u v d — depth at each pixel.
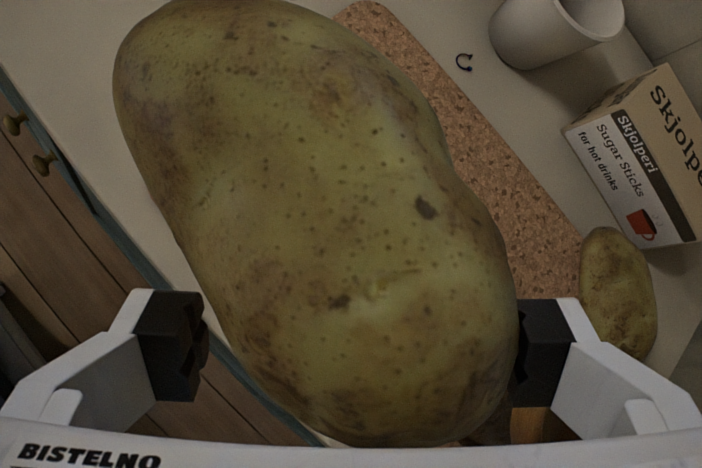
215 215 0.089
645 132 0.356
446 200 0.088
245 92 0.083
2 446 0.057
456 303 0.086
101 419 0.088
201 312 0.110
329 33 0.089
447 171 0.092
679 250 0.461
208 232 0.091
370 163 0.084
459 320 0.086
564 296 0.389
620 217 0.421
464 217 0.090
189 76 0.084
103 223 0.923
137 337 0.093
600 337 0.364
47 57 0.263
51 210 1.012
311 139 0.083
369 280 0.083
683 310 0.454
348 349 0.083
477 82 0.385
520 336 0.105
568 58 0.431
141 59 0.087
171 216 0.098
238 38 0.084
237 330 0.091
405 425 0.088
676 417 0.080
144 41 0.087
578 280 0.397
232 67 0.083
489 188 0.372
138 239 0.277
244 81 0.083
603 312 0.362
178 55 0.084
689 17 0.424
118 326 0.094
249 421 1.137
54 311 1.003
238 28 0.085
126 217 0.276
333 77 0.085
